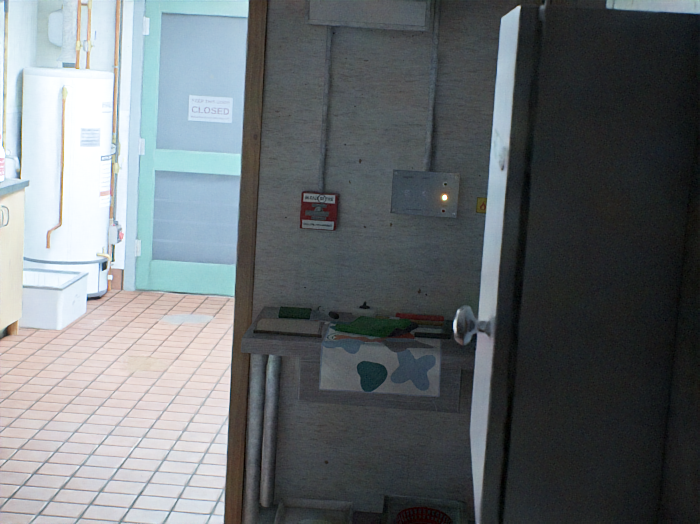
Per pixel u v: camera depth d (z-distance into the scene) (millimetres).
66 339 7865
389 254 4377
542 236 1132
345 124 4325
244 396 4468
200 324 8508
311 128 4335
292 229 4387
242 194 4369
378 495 4498
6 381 6839
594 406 1150
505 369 1152
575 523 1166
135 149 9352
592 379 1147
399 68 4287
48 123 8756
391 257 4378
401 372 3892
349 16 4148
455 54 4268
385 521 4188
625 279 1132
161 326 8379
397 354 3886
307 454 4494
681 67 1104
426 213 4295
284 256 4402
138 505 5137
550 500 1165
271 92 4327
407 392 3894
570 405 1151
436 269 4373
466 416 4437
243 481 4514
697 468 1023
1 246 7426
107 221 9113
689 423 1065
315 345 3905
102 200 8999
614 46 1105
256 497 4021
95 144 8871
